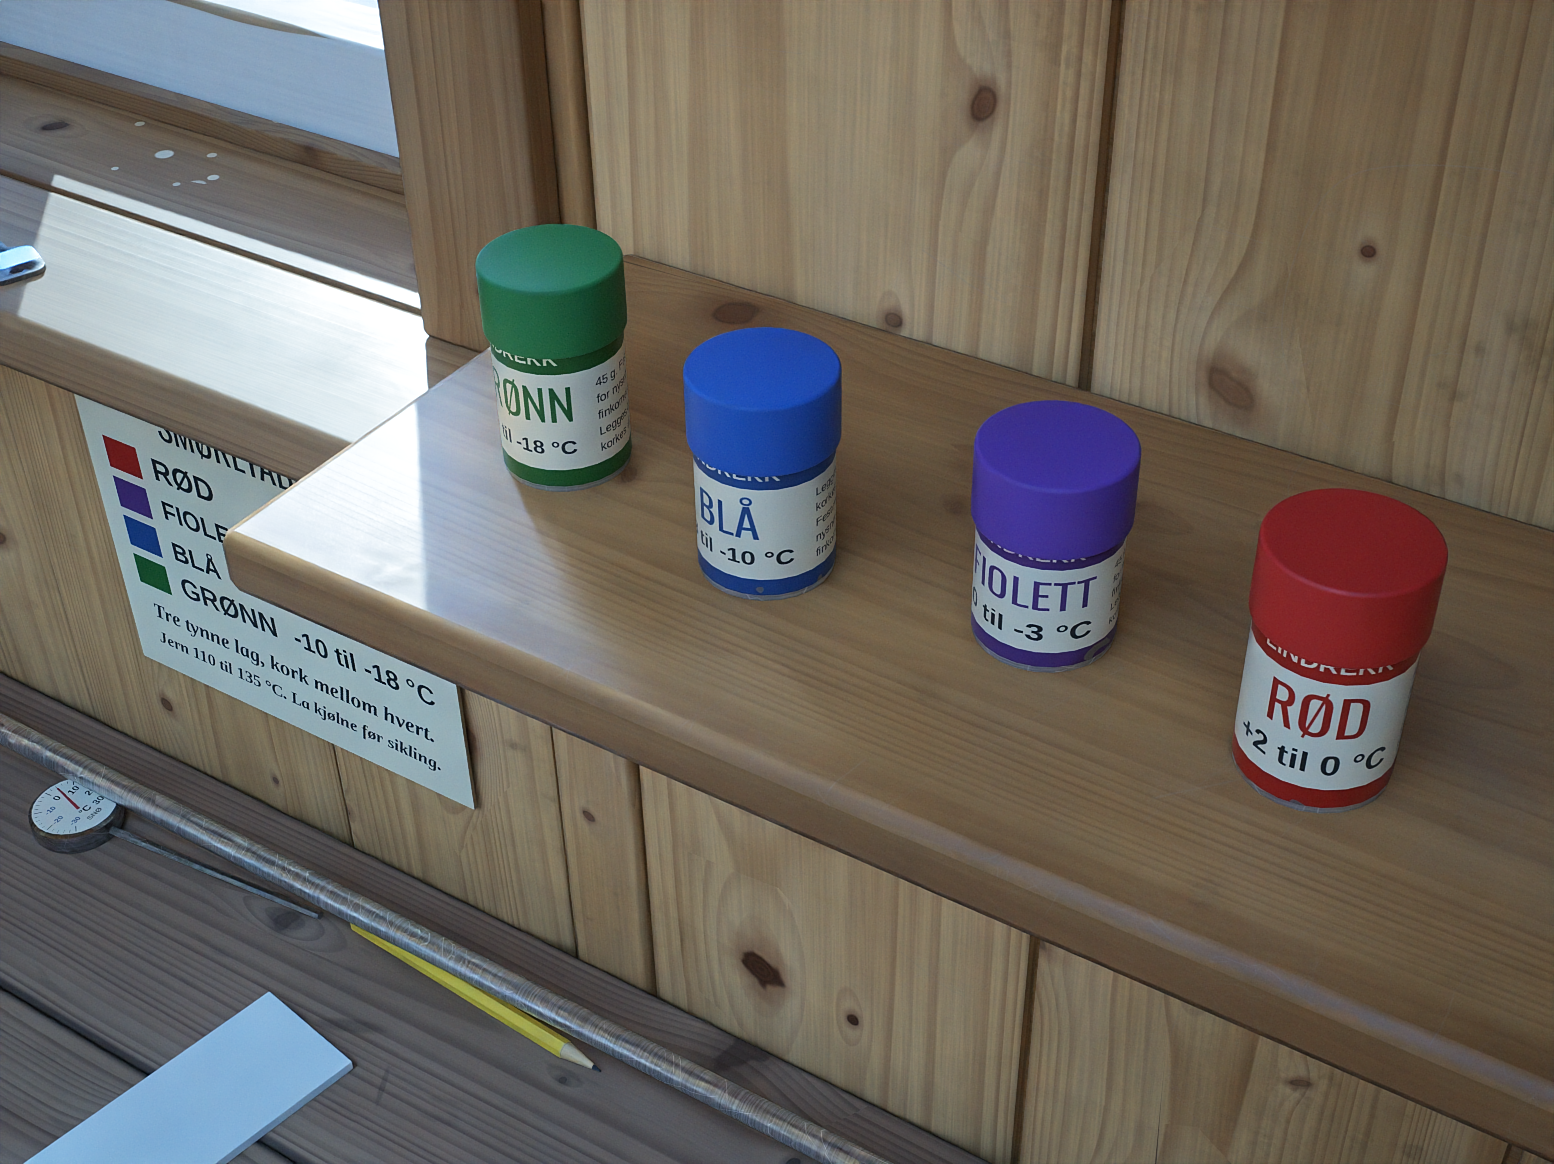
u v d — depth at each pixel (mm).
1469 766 465
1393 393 547
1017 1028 792
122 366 726
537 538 542
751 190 633
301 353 726
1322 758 443
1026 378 602
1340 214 528
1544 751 468
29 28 924
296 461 696
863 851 466
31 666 1082
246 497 872
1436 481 554
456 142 671
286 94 852
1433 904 431
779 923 832
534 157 659
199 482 887
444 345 729
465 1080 872
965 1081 823
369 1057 883
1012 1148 837
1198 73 529
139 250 791
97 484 945
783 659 500
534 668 501
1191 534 538
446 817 931
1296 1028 418
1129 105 545
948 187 591
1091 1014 754
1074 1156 806
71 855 985
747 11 597
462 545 540
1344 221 528
